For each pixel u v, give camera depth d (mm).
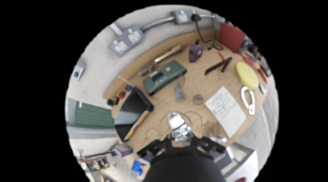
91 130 547
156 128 232
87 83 153
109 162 1348
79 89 121
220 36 166
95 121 562
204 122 196
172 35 220
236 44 126
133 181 1007
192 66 238
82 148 396
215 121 186
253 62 142
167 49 276
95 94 244
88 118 429
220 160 66
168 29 177
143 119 238
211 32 199
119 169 1179
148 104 212
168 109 232
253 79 129
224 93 185
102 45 86
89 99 223
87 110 363
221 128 177
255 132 581
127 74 290
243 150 270
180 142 204
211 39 235
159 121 233
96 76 178
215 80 205
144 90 275
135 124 217
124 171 1122
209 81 211
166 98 241
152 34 179
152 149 101
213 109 189
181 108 221
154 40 216
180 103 225
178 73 215
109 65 195
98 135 665
